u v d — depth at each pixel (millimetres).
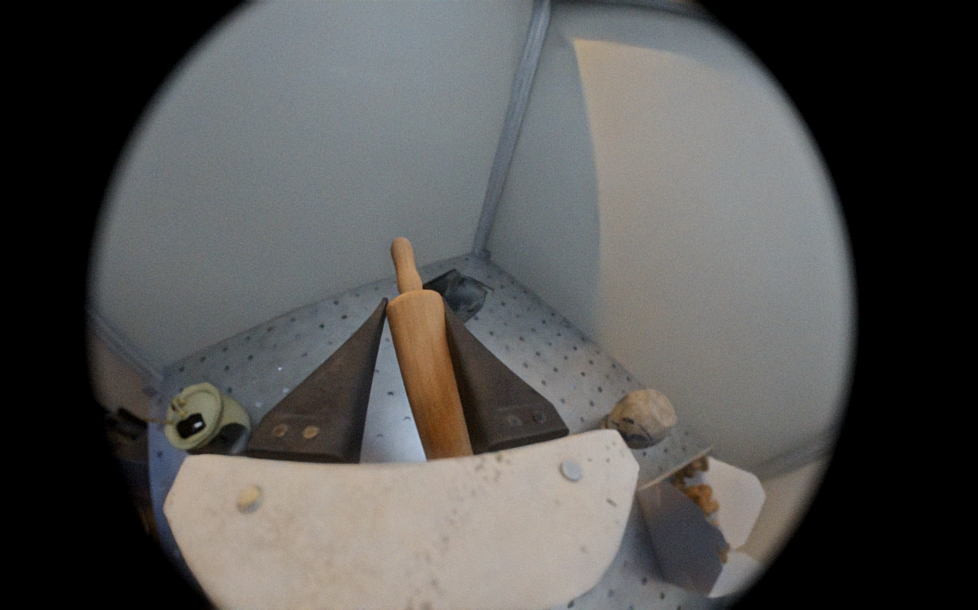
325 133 262
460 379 98
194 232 204
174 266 201
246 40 110
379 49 217
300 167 271
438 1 195
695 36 145
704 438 381
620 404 329
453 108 364
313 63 182
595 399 427
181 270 212
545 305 616
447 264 655
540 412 73
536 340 513
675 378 413
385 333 437
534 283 632
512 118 438
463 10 223
